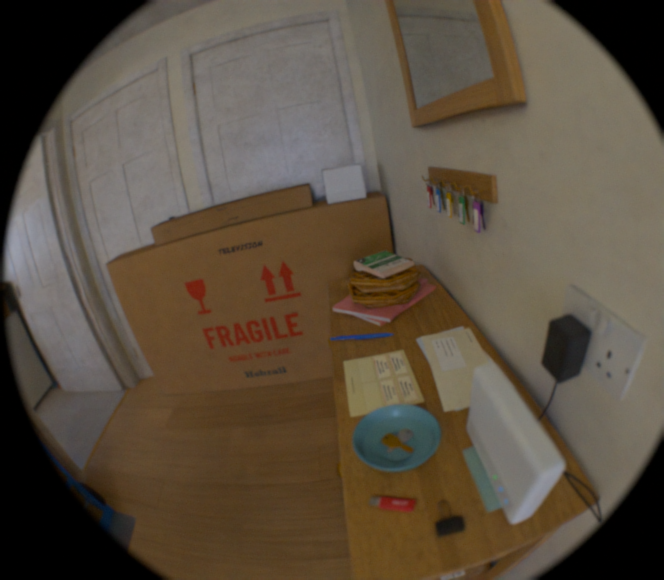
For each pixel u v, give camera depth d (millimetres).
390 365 587
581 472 267
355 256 1504
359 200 1401
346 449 419
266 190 1569
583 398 306
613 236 234
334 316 807
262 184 1554
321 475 1147
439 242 855
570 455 300
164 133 1358
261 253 1453
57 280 1417
